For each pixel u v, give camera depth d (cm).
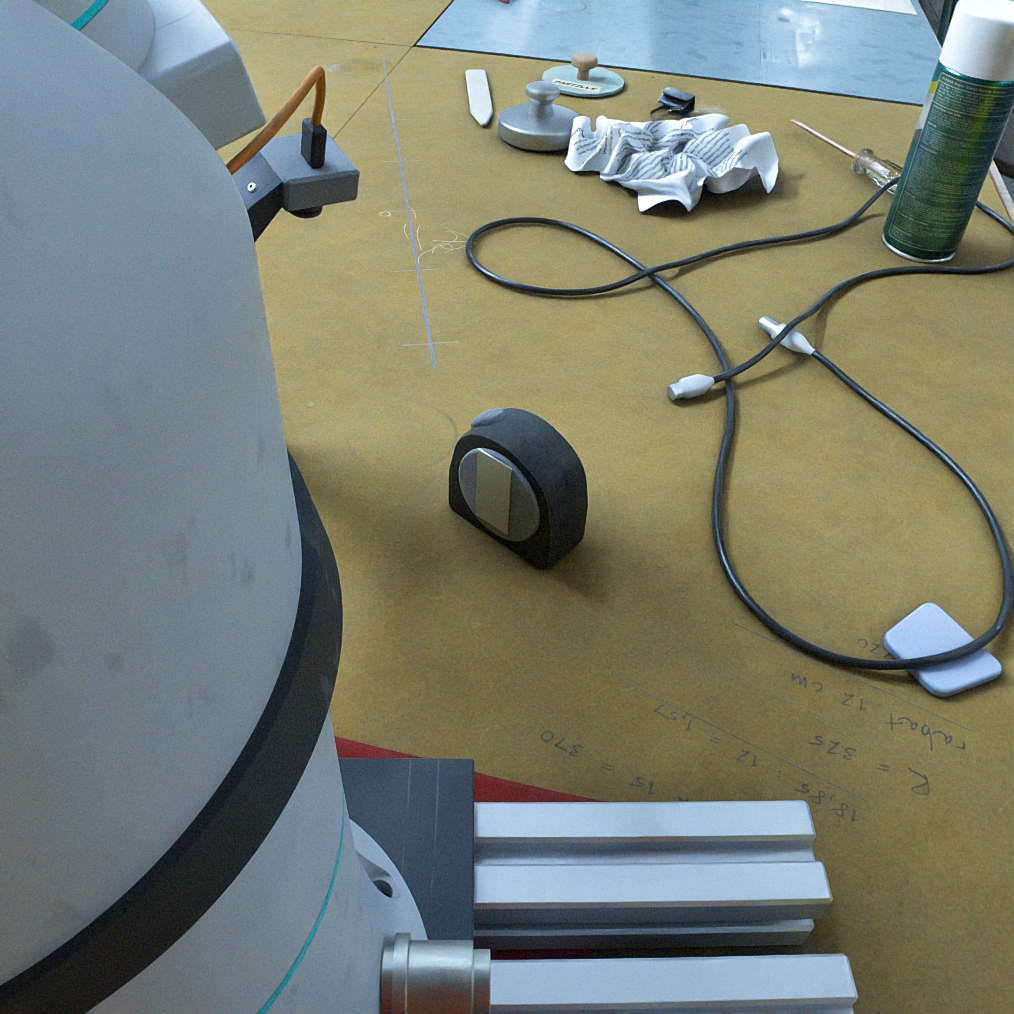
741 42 113.1
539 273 70.1
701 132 85.8
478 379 60.1
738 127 84.5
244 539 11.6
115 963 12.1
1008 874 37.3
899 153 90.4
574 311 66.5
